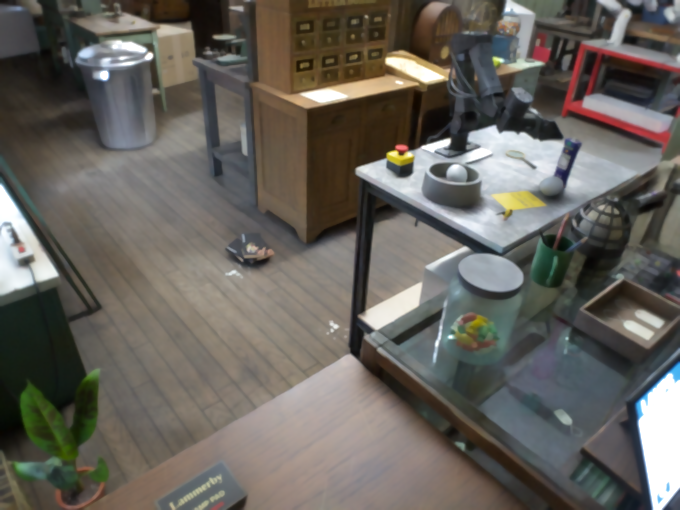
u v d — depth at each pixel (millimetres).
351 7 2592
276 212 3033
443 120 4002
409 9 3225
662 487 608
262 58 2675
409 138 3690
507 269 804
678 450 631
